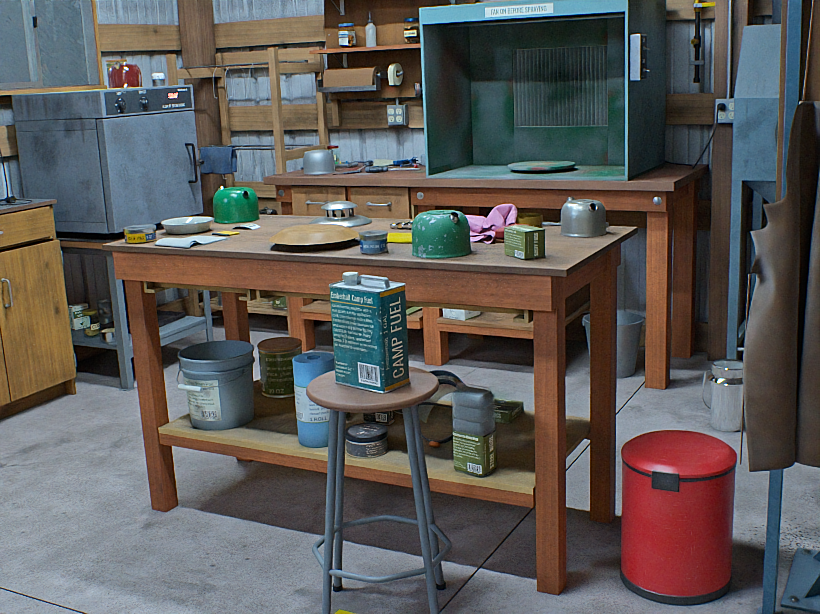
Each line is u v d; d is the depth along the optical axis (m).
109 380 4.762
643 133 4.223
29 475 3.636
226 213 3.378
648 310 4.214
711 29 4.461
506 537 3.007
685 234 4.560
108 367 4.981
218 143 5.764
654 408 4.041
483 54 4.735
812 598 2.551
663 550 2.554
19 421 4.231
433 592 2.418
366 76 5.076
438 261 2.554
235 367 3.115
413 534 3.047
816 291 2.145
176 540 3.074
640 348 4.886
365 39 5.173
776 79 3.822
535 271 2.424
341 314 2.388
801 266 2.265
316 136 5.550
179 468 3.645
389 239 2.858
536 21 4.336
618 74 4.461
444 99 4.556
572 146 4.638
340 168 5.120
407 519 2.683
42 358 4.357
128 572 2.883
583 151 4.619
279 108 5.044
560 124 4.662
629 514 2.620
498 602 2.635
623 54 4.430
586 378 4.465
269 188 5.706
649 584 2.599
